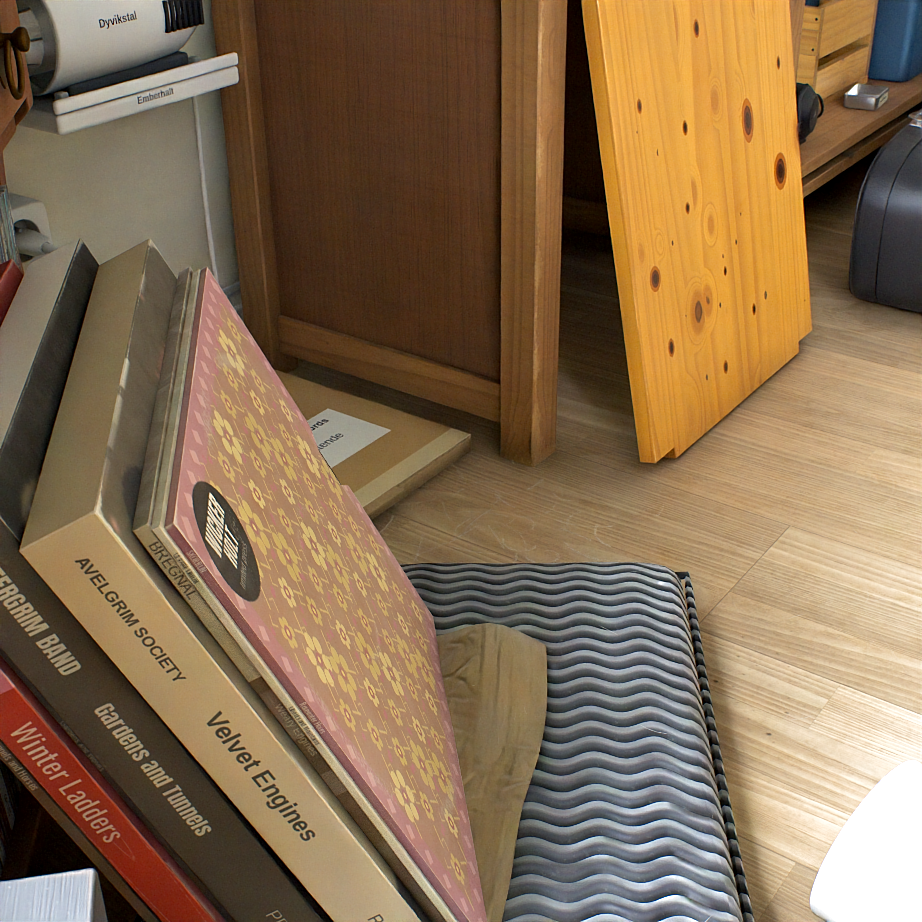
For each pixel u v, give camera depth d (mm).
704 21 1307
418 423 1399
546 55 1159
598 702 904
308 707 620
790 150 1497
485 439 1409
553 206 1242
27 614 572
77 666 588
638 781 837
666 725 885
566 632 972
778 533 1243
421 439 1368
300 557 725
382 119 1310
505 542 1235
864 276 1647
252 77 1374
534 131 1187
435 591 1018
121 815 626
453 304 1355
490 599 1009
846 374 1533
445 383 1398
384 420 1406
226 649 599
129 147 1360
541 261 1252
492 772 842
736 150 1391
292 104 1372
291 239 1455
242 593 606
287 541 716
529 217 1229
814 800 941
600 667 935
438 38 1231
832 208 2033
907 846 772
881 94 1967
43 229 1248
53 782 611
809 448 1383
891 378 1523
